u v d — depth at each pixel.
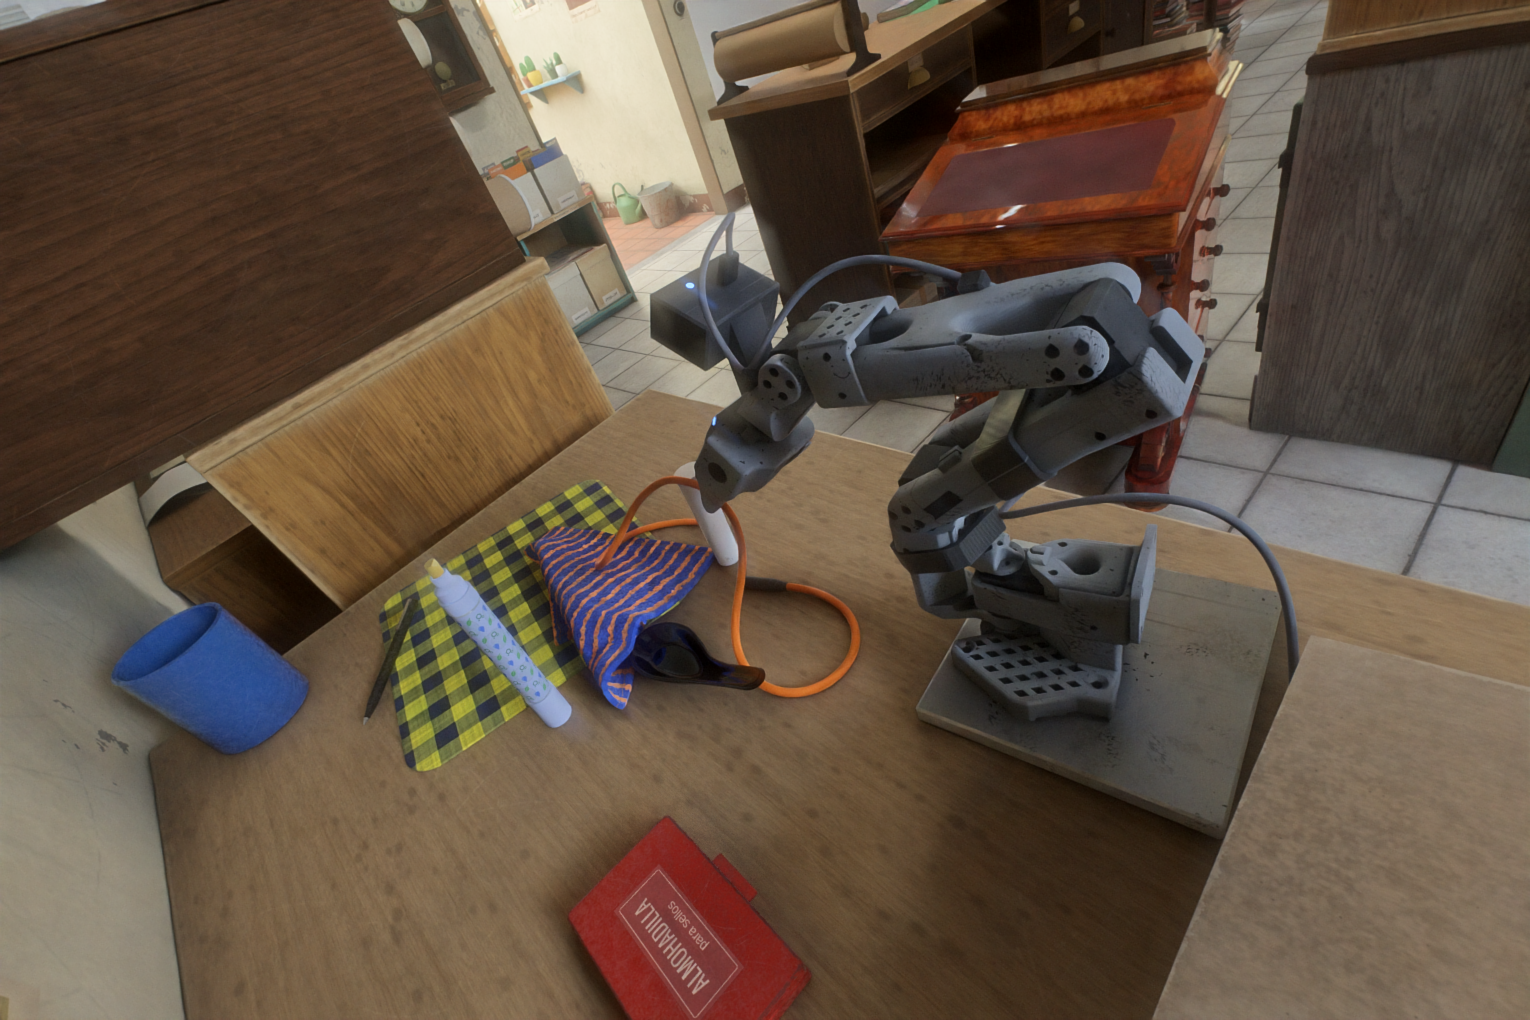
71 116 0.588
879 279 2.344
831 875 0.356
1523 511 1.366
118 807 0.528
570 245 4.090
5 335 0.597
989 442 0.295
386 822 0.476
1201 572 0.422
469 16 3.503
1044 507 0.345
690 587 0.555
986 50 2.671
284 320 0.719
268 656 0.588
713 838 0.391
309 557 0.787
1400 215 1.309
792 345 0.338
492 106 3.683
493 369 0.868
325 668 0.638
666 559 0.590
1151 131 1.310
